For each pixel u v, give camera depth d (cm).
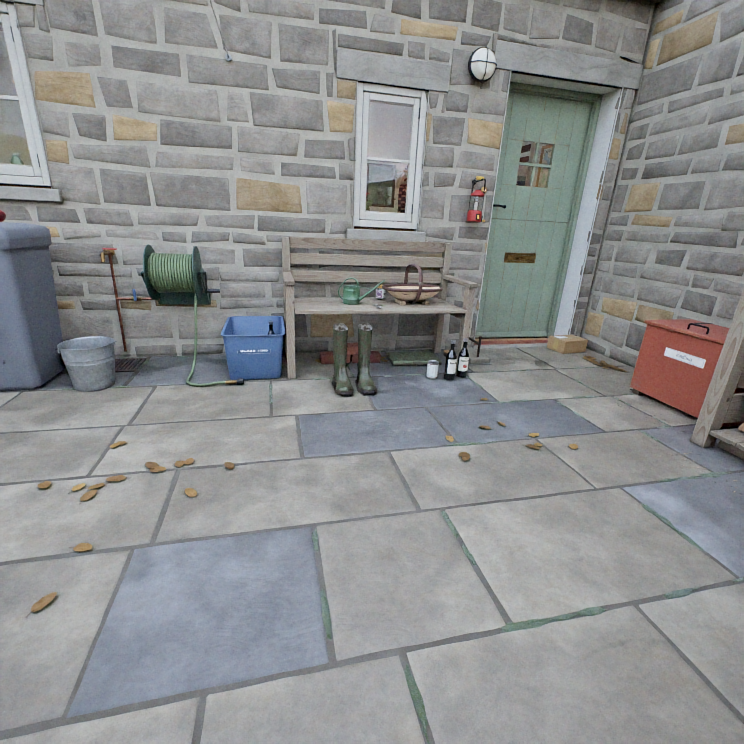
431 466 173.6
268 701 86.1
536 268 367.7
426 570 120.9
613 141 318.9
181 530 131.6
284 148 267.6
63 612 103.0
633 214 316.6
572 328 369.0
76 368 222.6
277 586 113.1
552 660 97.1
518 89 309.0
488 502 152.8
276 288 296.9
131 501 143.7
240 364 252.0
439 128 285.7
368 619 104.9
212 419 205.5
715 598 116.1
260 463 169.8
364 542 130.4
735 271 247.6
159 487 151.8
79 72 232.0
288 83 256.3
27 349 218.2
